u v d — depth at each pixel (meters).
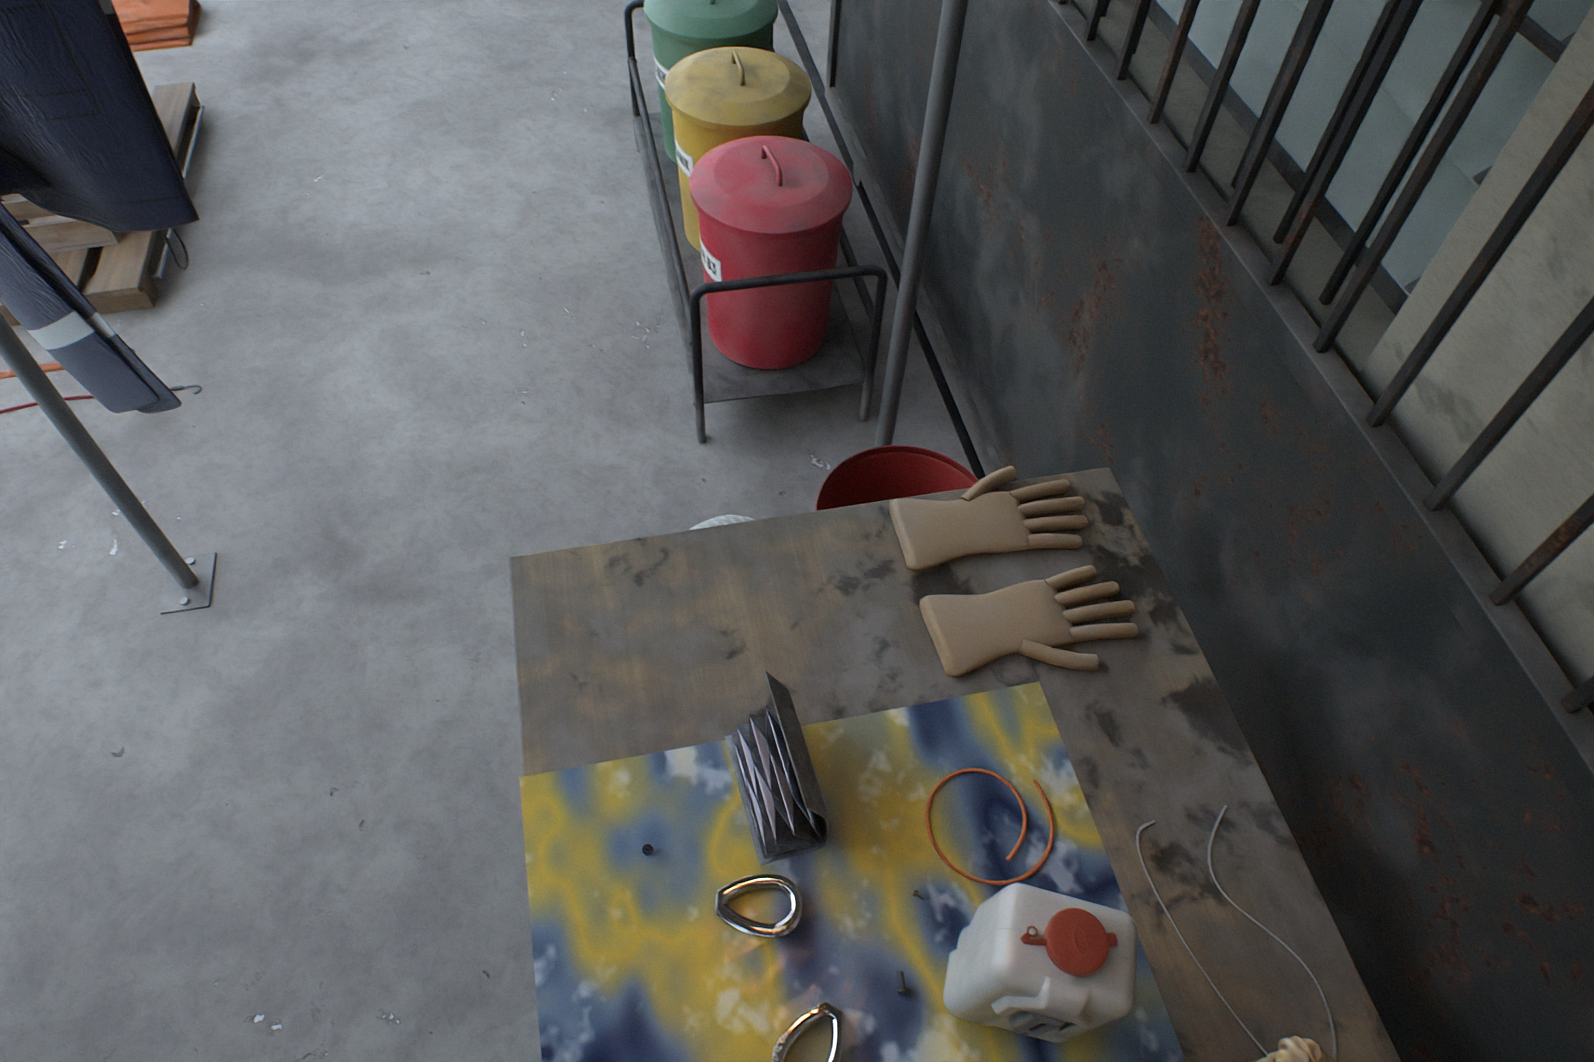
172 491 2.275
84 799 1.843
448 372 2.530
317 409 2.439
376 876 1.793
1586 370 0.928
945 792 1.099
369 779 1.900
